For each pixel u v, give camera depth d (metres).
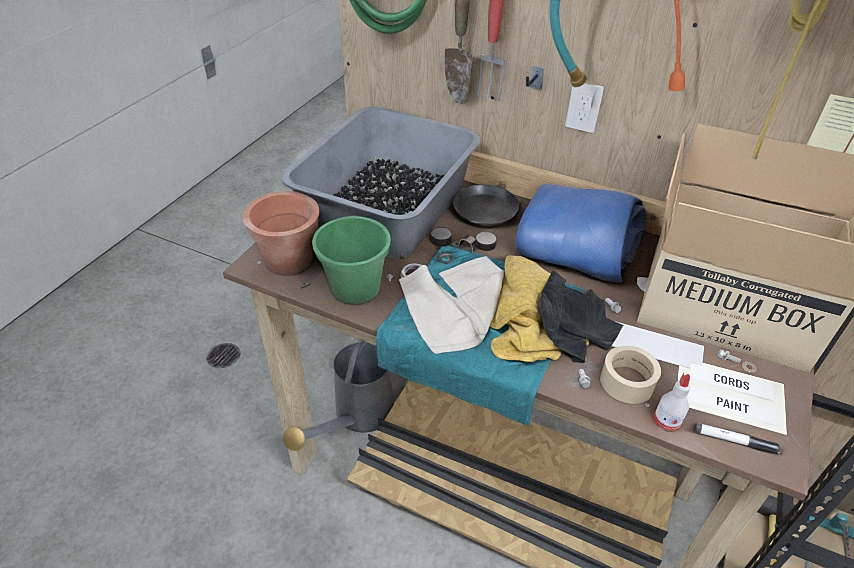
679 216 1.116
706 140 1.300
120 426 2.134
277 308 1.488
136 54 2.598
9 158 2.253
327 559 1.819
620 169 1.526
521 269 1.357
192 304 2.559
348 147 1.641
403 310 1.343
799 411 1.171
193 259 2.760
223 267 2.725
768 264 1.119
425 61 1.582
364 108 1.677
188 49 2.842
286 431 1.765
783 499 1.403
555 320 1.272
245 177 3.226
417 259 1.466
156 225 2.929
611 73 1.396
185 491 1.966
